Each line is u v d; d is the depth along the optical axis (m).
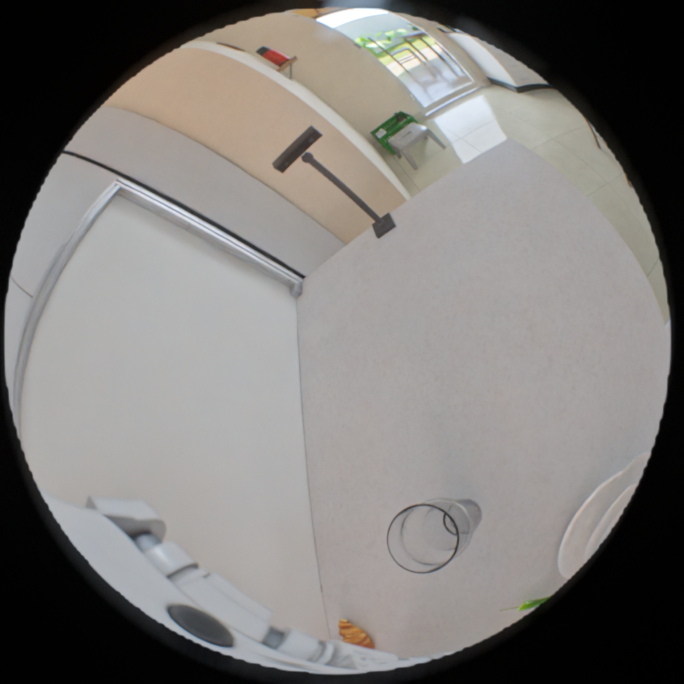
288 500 0.518
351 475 0.513
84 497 0.223
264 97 0.824
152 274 0.507
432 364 0.484
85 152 0.411
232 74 0.680
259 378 0.623
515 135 1.273
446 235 0.554
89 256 0.385
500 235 0.459
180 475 0.384
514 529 0.276
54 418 0.238
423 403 0.470
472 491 0.351
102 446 0.298
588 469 0.232
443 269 0.533
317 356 0.706
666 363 0.135
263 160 1.094
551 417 0.309
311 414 0.649
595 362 0.278
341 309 0.705
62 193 0.347
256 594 0.339
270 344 0.699
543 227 0.393
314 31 1.160
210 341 0.564
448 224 0.559
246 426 0.538
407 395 0.497
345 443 0.553
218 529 0.378
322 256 1.267
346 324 0.674
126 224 0.484
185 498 0.368
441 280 0.529
